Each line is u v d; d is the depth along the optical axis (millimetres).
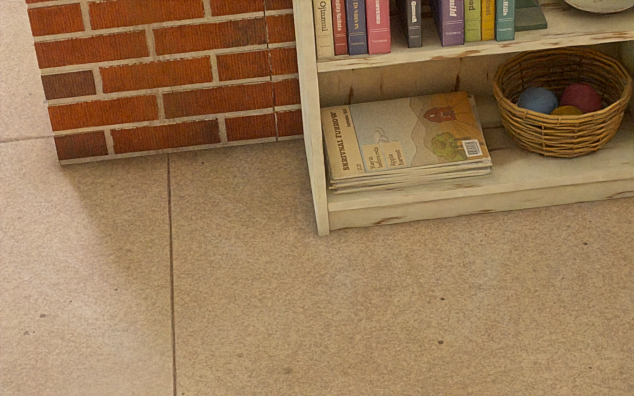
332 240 2566
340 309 2426
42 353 2389
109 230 2629
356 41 2350
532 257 2495
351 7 2310
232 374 2324
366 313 2415
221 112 2751
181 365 2347
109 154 2790
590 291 2418
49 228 2644
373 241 2557
